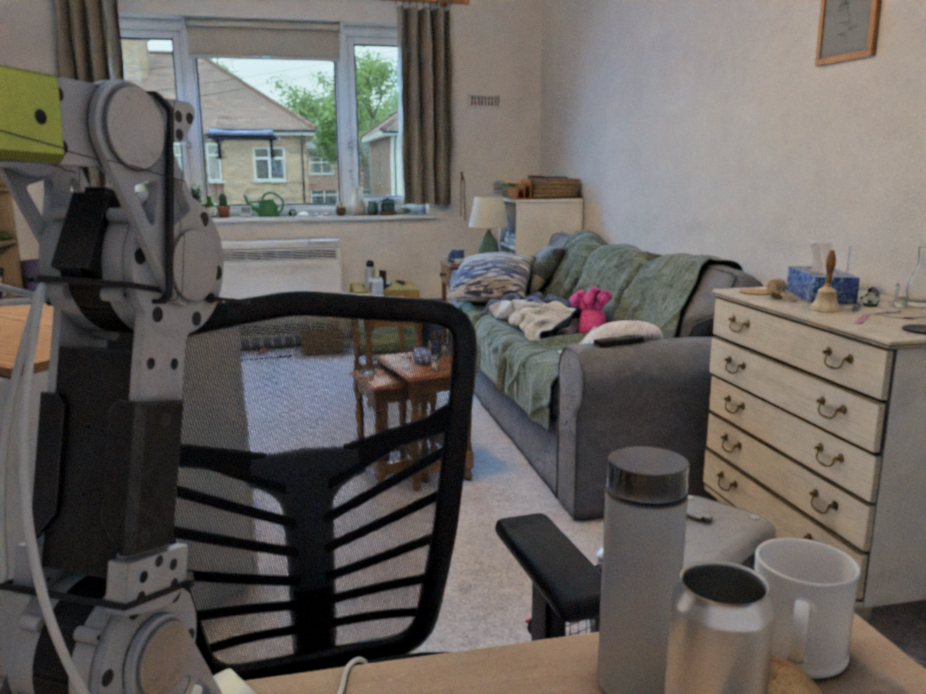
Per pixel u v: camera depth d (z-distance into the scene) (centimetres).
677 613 50.5
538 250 427.7
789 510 208.8
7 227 479.4
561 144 503.5
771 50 280.4
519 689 65.8
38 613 43.1
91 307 43.2
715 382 243.3
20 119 33.3
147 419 42.3
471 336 114.5
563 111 496.5
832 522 192.2
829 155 253.2
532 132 544.0
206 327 105.7
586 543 247.0
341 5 498.3
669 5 352.7
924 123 214.6
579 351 250.3
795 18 266.3
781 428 210.8
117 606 41.3
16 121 33.1
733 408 233.9
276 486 111.7
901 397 173.9
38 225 42.8
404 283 526.2
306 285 516.8
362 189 529.3
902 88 221.6
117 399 42.6
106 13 459.2
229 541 109.2
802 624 62.3
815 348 194.1
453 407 113.8
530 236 464.2
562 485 270.6
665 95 361.1
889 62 225.8
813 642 65.8
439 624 203.6
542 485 292.0
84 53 467.6
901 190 224.0
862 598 185.9
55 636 36.5
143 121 39.8
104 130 37.6
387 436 115.0
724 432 239.7
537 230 464.3
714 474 246.4
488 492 285.8
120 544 41.9
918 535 184.3
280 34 498.9
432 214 540.2
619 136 414.0
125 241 41.3
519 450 323.4
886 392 172.8
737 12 300.2
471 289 392.9
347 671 67.6
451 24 515.6
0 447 41.6
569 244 405.4
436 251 548.5
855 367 180.4
